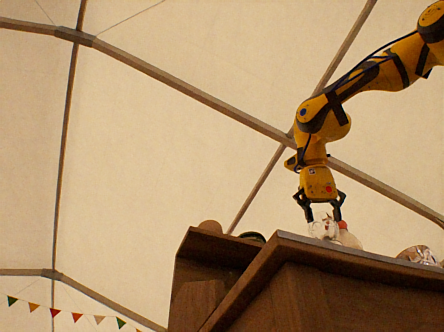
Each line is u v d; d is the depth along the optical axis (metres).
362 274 0.403
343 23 2.298
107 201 3.923
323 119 0.873
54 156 3.716
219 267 0.926
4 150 3.404
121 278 4.744
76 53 2.914
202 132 3.080
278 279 0.379
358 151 2.775
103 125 3.347
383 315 0.372
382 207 2.994
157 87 2.963
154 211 3.803
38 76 3.013
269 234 3.524
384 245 3.203
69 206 4.207
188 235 0.846
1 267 4.768
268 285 0.399
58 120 3.418
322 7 2.269
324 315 0.336
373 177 2.838
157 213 3.808
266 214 3.401
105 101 3.191
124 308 5.137
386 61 0.786
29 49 2.804
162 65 2.843
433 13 0.619
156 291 4.682
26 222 4.262
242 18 2.453
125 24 2.728
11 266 4.825
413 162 2.687
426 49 0.716
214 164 3.235
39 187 3.937
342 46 2.317
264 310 0.391
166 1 2.531
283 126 2.843
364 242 3.247
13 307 5.617
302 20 2.351
